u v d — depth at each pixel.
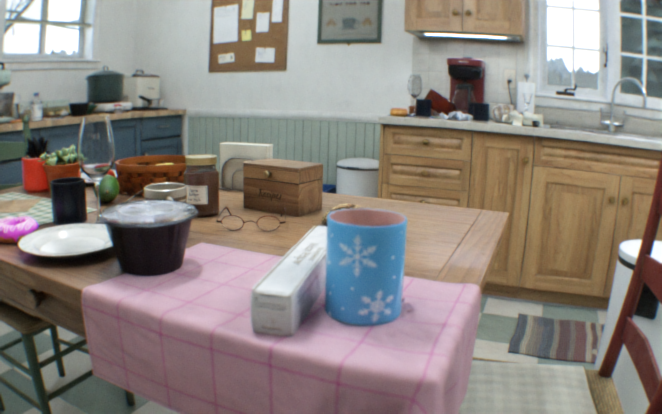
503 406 0.870
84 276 0.715
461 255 0.895
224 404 0.585
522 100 2.777
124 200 1.255
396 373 0.496
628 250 1.462
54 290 0.693
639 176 2.210
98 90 3.264
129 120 3.321
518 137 2.420
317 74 3.408
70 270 0.734
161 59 3.888
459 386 0.598
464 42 2.992
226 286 0.717
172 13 3.773
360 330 0.596
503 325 2.331
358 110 3.347
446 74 3.075
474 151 2.519
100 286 0.678
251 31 3.525
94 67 3.600
